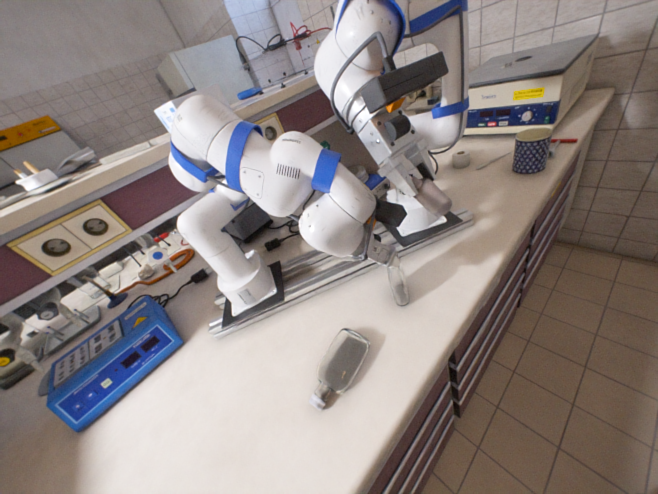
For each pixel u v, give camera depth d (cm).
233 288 63.3
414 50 151.9
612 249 145.3
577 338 119.9
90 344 68.9
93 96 306.6
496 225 68.1
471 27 127.4
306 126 80.4
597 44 103.9
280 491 39.7
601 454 91.2
